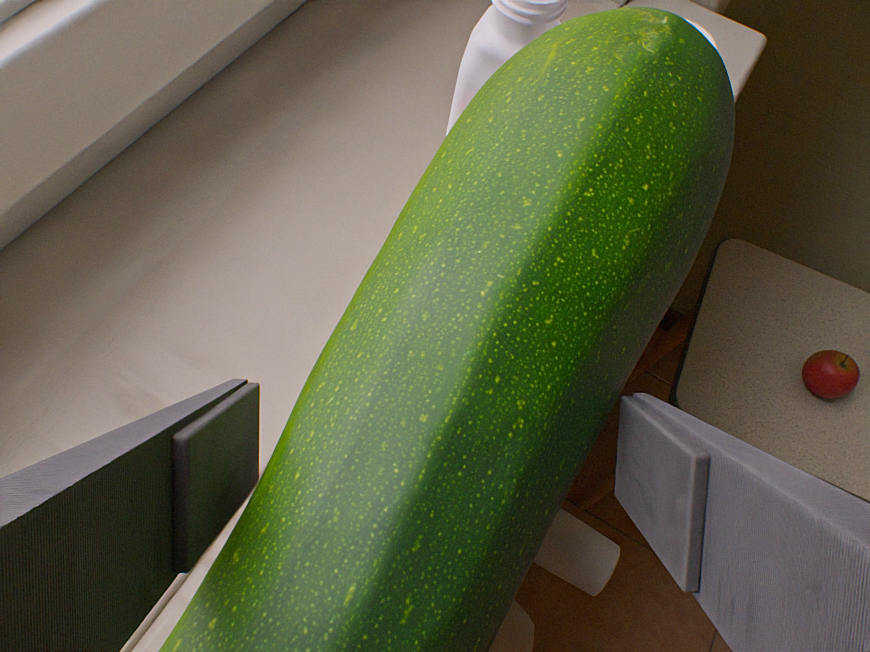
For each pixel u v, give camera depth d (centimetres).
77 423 29.2
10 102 26.2
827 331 97.7
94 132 30.7
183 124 38.2
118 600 6.7
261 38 42.4
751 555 6.8
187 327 32.1
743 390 91.1
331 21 44.0
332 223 36.1
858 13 88.5
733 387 91.1
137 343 31.4
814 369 89.2
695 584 8.1
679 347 147.6
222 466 9.3
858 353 96.4
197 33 33.4
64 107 28.6
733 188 116.6
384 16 44.9
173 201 35.5
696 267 133.4
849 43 91.6
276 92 40.3
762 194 114.6
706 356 93.0
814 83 97.5
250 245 34.8
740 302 98.3
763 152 109.1
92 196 35.1
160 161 36.7
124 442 7.1
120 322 31.8
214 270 33.8
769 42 96.7
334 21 44.1
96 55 28.7
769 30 95.5
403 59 43.1
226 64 40.5
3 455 28.2
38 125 27.9
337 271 34.7
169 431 7.9
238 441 10.0
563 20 47.0
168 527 8.0
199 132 38.1
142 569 7.3
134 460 7.0
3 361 30.2
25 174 28.6
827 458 87.6
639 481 9.9
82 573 6.0
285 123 39.2
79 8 27.2
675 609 120.3
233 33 39.6
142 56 31.0
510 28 21.7
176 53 32.8
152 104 36.7
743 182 114.8
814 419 90.2
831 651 5.4
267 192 36.6
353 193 37.3
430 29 44.8
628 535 125.9
